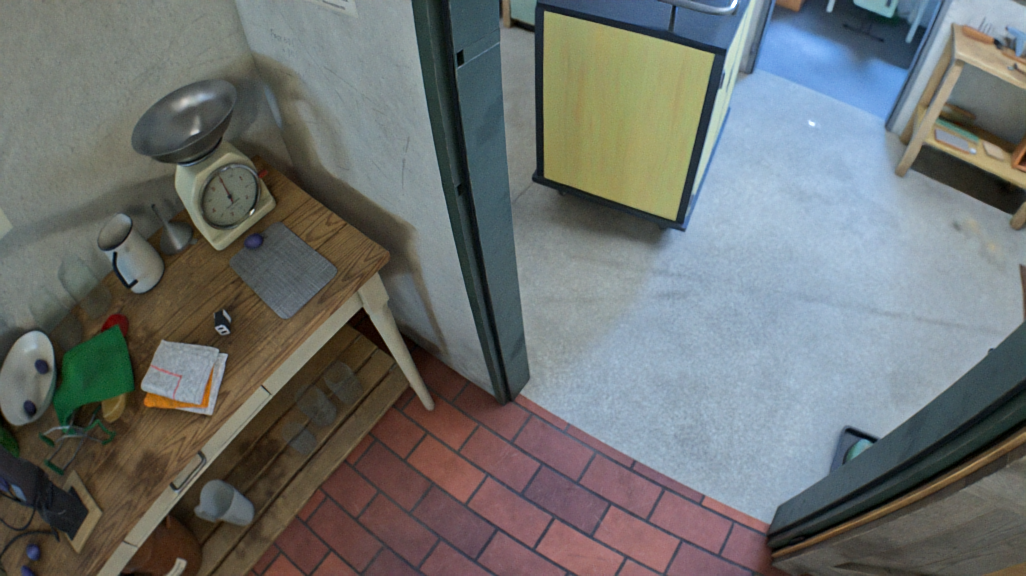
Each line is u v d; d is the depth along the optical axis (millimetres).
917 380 1850
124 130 832
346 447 1268
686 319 1992
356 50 840
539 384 1725
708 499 1481
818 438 1659
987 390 663
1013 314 2126
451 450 1505
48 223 677
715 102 1754
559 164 2175
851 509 970
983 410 649
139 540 554
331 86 964
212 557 909
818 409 1745
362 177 1135
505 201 1086
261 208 1035
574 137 2047
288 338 853
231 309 868
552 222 2285
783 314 2049
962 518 689
